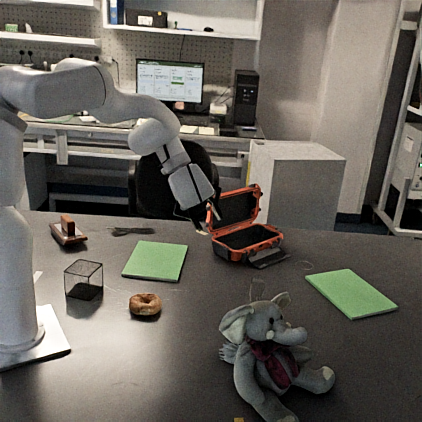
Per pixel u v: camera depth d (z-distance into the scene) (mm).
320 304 1315
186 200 1218
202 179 1237
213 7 3628
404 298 1380
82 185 3912
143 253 1495
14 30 3536
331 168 2818
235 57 3814
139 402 931
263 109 3982
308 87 3910
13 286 976
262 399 889
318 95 3886
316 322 1232
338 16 3464
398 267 1562
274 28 3727
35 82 818
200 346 1105
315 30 3733
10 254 942
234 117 3511
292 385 1008
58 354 1039
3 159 878
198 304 1268
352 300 1328
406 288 1436
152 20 3421
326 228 2987
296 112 3992
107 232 1641
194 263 1480
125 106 1044
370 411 955
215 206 1247
